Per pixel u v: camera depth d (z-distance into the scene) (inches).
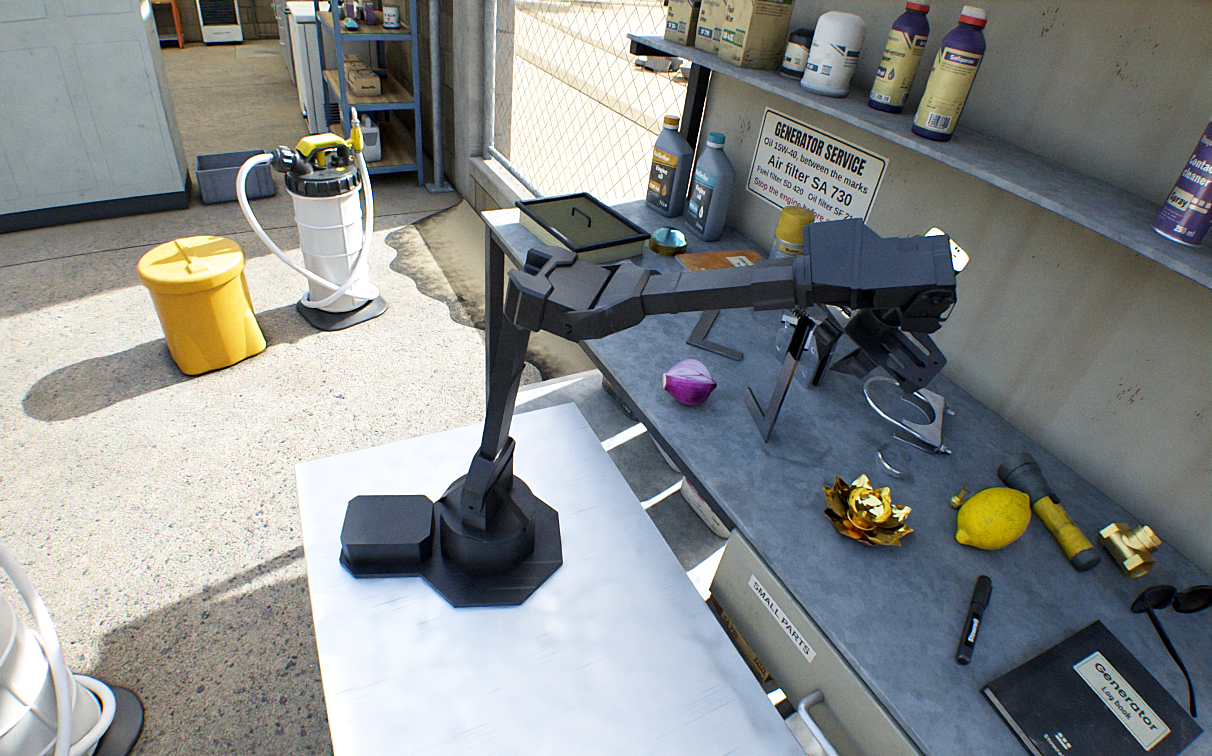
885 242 18.12
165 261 78.68
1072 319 34.09
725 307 20.03
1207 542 29.32
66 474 67.01
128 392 79.52
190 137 164.79
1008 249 36.74
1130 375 31.75
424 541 30.16
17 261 103.45
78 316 92.01
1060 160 32.82
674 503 59.46
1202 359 28.37
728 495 31.30
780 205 53.71
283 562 62.08
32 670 37.29
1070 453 35.60
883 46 41.27
